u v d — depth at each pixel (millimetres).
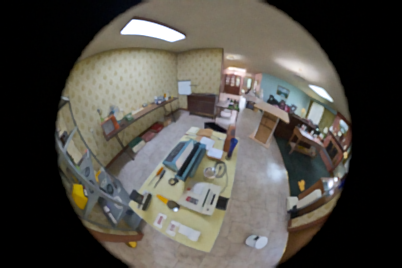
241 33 686
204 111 2754
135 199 274
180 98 3258
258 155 1689
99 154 894
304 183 870
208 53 1894
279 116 1276
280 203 783
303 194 575
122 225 317
